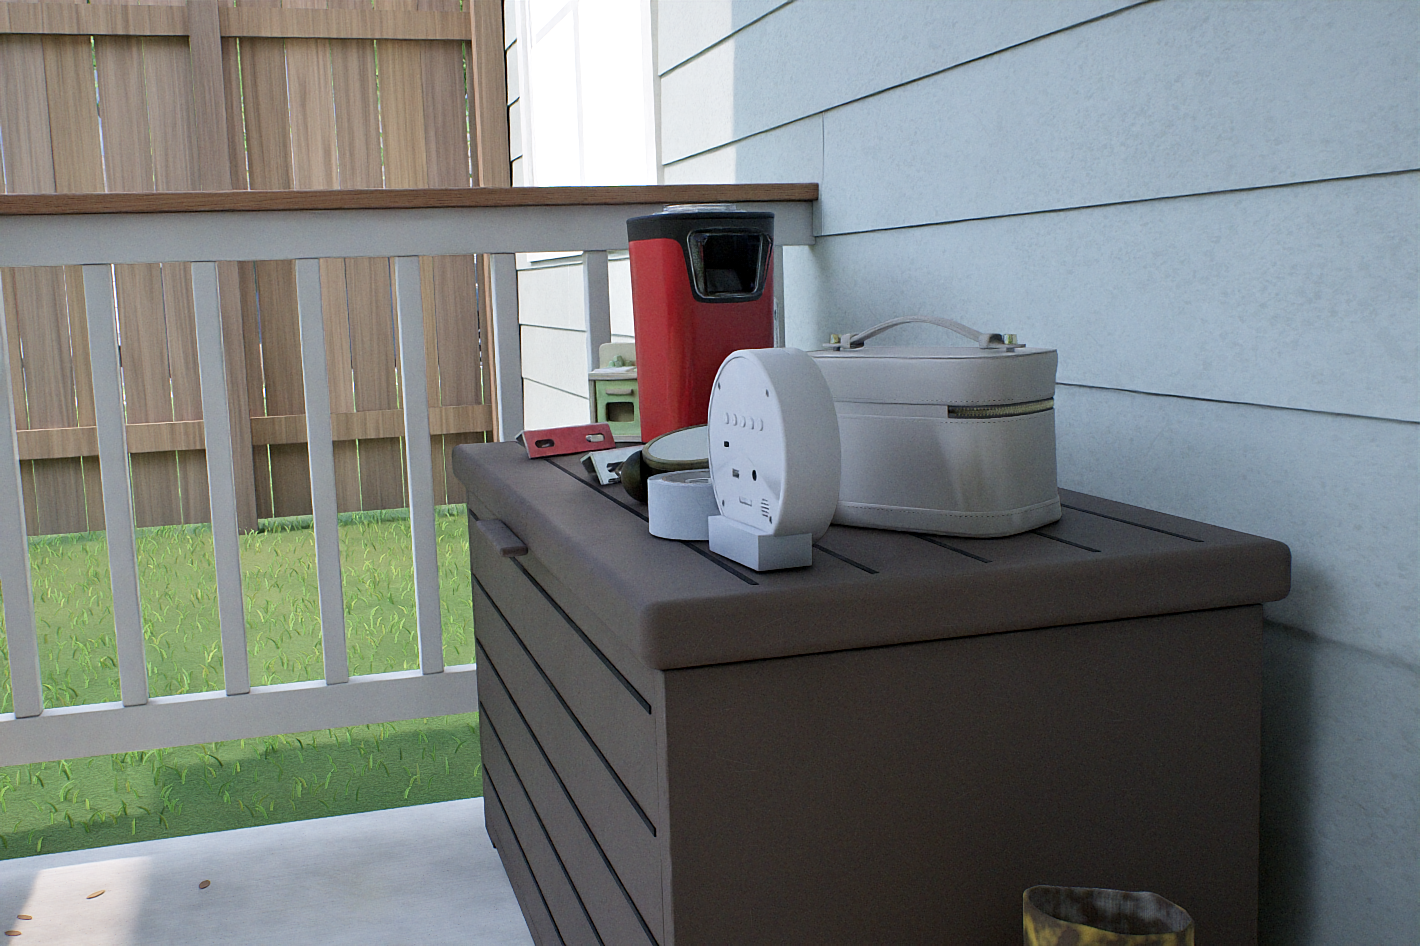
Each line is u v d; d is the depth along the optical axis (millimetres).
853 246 2008
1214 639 1094
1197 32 1239
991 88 1596
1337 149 1082
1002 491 1135
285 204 1901
